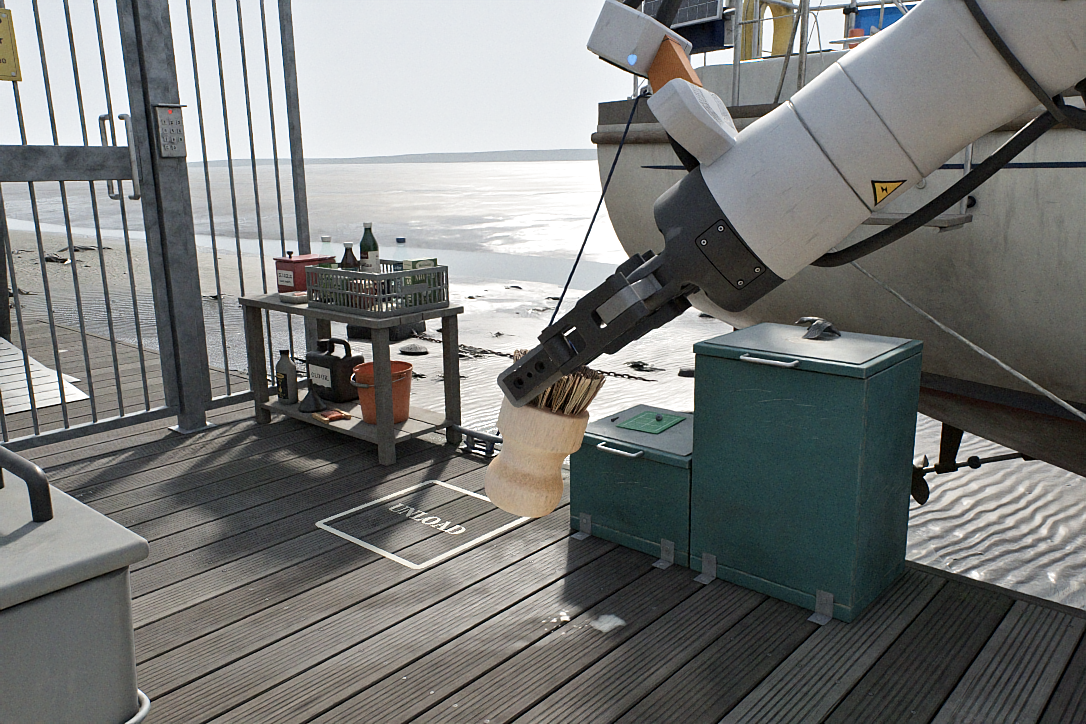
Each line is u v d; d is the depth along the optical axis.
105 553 0.712
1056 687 1.760
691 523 2.200
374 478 2.908
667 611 2.035
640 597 2.090
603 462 2.358
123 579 0.732
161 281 3.311
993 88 0.367
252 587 2.172
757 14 4.345
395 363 3.333
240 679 1.787
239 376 4.351
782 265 0.424
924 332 2.763
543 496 0.498
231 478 2.929
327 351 3.576
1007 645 1.877
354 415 3.324
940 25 0.367
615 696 1.709
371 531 2.489
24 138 2.918
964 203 2.380
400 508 2.651
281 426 3.504
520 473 0.497
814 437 1.934
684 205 0.429
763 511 2.055
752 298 0.442
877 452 1.946
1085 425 2.619
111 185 3.206
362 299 2.972
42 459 3.158
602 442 2.335
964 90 0.371
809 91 0.408
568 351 0.438
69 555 0.705
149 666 1.840
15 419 3.664
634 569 2.234
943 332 2.706
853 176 0.397
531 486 0.495
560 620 1.991
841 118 0.392
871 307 2.851
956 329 2.662
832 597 1.973
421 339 10.033
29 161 2.929
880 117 0.385
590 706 1.679
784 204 0.405
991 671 1.784
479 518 2.566
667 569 2.231
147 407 3.352
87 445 3.306
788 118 0.408
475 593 2.120
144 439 3.368
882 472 1.989
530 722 1.634
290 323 3.771
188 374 3.421
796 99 0.413
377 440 3.032
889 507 2.059
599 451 2.361
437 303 3.111
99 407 3.824
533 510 0.499
